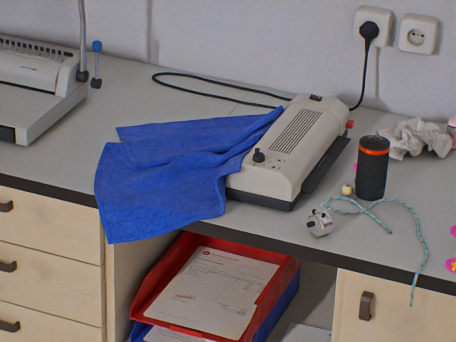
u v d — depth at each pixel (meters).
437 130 2.741
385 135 2.768
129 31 3.049
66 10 3.090
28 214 2.632
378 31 2.769
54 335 2.759
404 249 2.381
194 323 2.709
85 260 2.630
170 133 2.718
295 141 2.550
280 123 2.617
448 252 2.377
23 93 2.788
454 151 2.722
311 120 2.632
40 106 2.736
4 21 3.174
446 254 2.371
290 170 2.462
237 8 2.912
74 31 3.109
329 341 2.777
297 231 2.424
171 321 2.712
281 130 2.589
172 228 2.454
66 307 2.709
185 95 2.914
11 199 2.631
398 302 2.385
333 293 2.952
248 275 2.872
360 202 2.525
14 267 2.701
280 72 2.945
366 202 2.525
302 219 2.462
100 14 3.059
